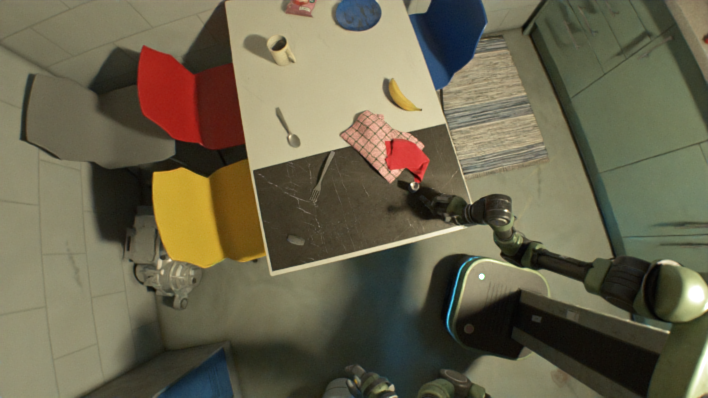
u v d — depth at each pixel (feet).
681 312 1.593
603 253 5.335
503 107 5.896
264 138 3.431
